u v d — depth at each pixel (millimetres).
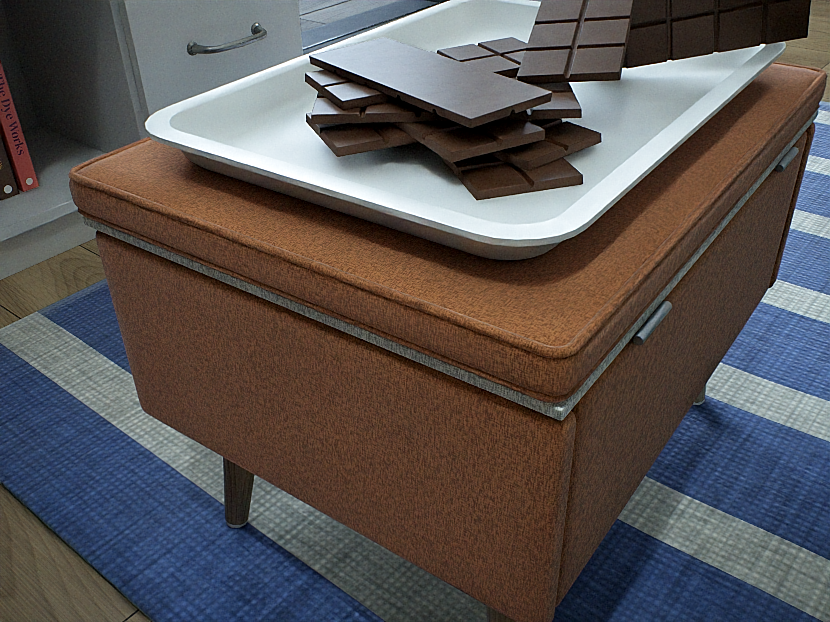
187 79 1264
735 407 890
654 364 518
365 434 510
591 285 428
